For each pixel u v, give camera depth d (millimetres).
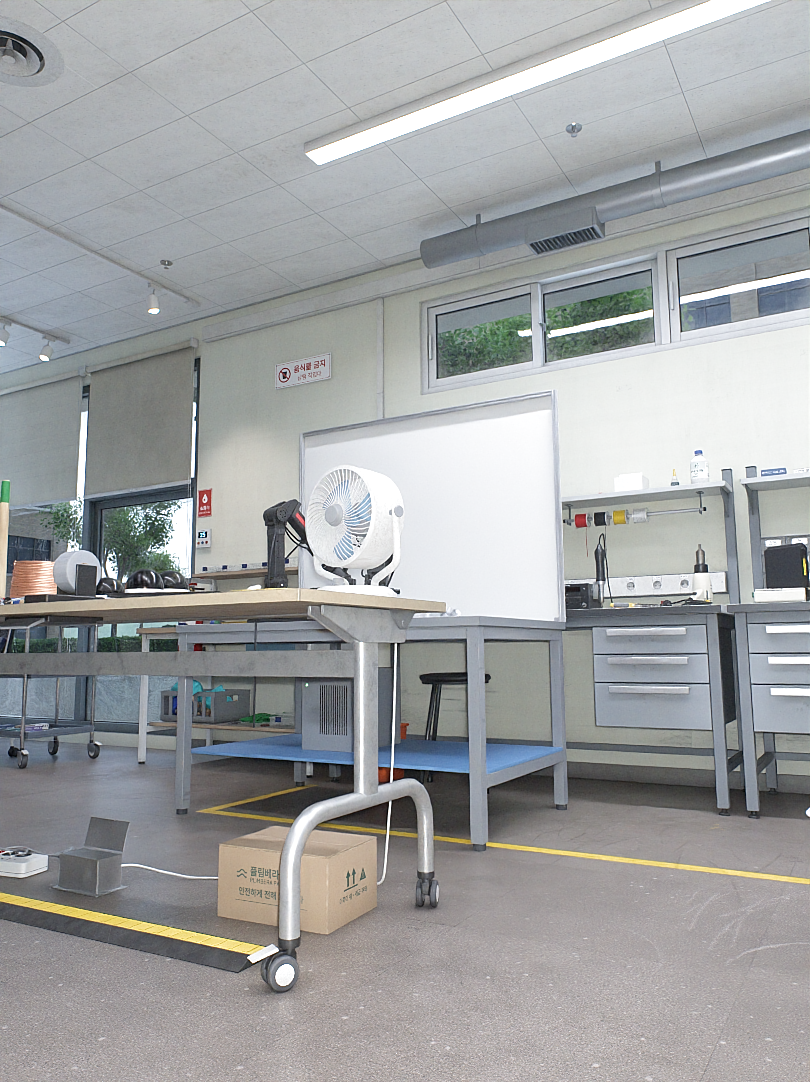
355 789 1747
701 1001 1425
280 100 3338
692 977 1529
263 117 3443
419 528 3640
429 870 1949
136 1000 1450
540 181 3933
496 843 2601
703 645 3095
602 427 4047
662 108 3409
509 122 3491
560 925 1824
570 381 4157
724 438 3754
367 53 3080
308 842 1937
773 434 3652
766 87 3287
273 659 1921
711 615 3097
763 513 3636
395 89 3280
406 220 4278
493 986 1496
